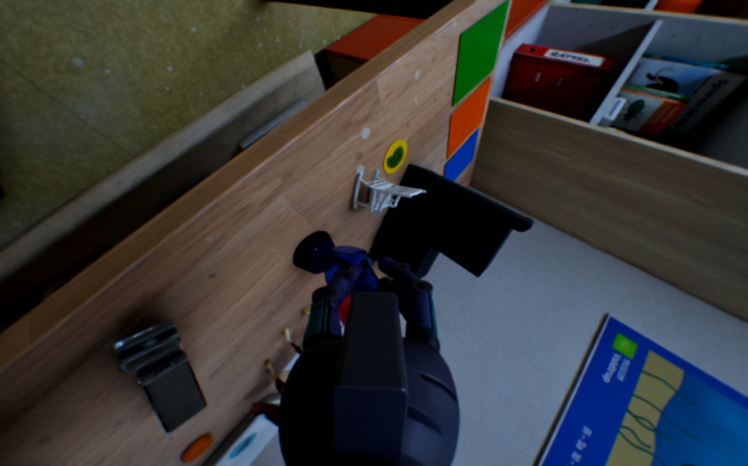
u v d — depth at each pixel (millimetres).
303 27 1001
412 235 453
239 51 882
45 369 182
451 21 332
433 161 528
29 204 688
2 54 539
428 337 86
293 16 953
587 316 701
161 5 686
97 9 607
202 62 820
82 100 666
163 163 709
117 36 655
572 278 763
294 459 57
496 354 692
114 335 209
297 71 864
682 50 789
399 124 365
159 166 705
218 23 799
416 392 61
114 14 632
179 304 242
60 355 185
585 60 800
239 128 817
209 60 831
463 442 604
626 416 569
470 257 392
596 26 890
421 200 438
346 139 299
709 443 519
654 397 577
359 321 58
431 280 840
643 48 711
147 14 675
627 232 684
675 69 775
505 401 633
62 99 639
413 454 54
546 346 681
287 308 395
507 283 790
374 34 1020
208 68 841
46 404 194
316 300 116
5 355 167
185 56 781
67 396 204
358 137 313
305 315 430
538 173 750
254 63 937
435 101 408
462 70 414
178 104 830
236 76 915
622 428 559
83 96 664
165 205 769
